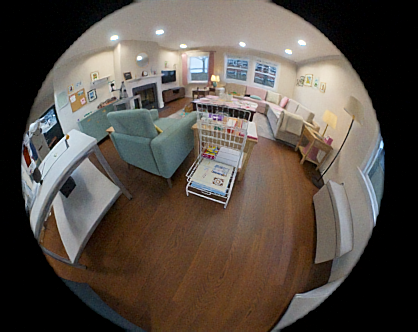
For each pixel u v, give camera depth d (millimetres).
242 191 1180
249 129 997
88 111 1485
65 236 346
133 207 1001
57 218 416
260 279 521
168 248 757
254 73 3079
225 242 809
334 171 974
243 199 1109
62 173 314
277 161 1547
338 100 646
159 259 676
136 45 1321
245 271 603
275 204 1043
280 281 448
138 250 702
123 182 1221
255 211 1005
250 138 896
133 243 739
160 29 984
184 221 945
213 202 1090
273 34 760
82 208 654
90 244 580
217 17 634
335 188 628
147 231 845
